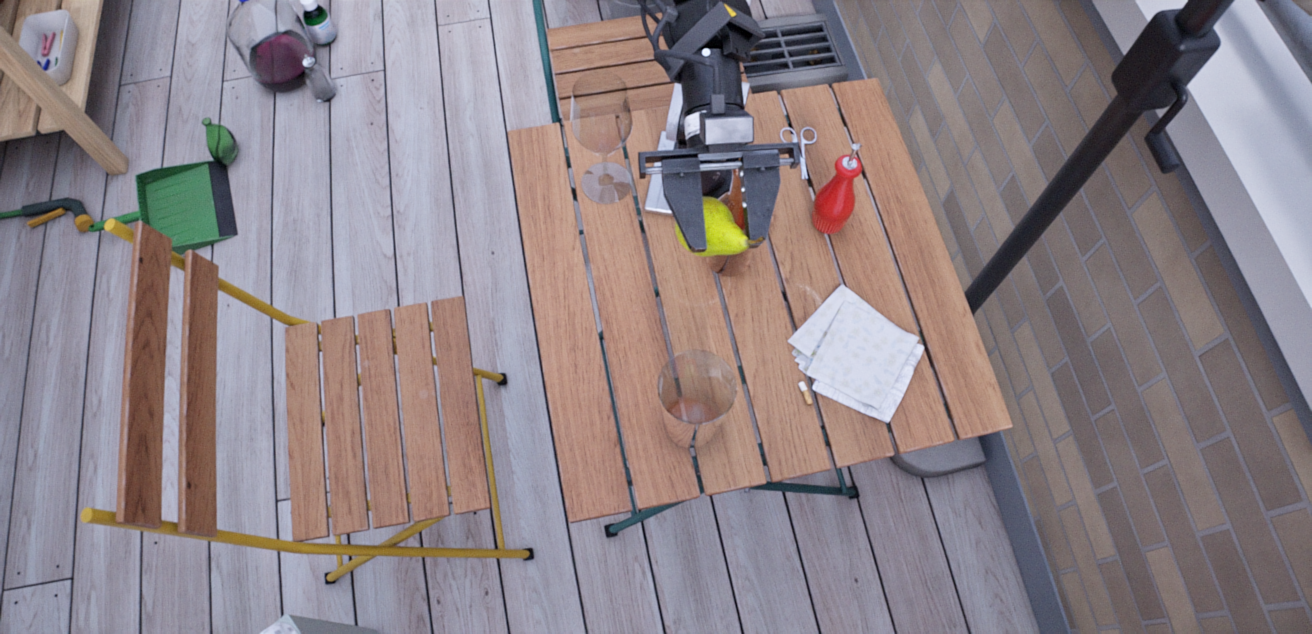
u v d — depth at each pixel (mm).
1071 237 1302
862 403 1047
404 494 1220
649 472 1002
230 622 1539
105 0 2215
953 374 1074
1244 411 979
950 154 1672
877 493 1713
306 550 1181
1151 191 1088
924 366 1077
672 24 780
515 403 1763
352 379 1292
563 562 1627
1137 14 990
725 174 1156
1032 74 1321
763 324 1092
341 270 1878
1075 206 1275
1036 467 1539
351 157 2011
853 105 1254
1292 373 888
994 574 1649
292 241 1905
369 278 1873
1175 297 1077
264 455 1686
